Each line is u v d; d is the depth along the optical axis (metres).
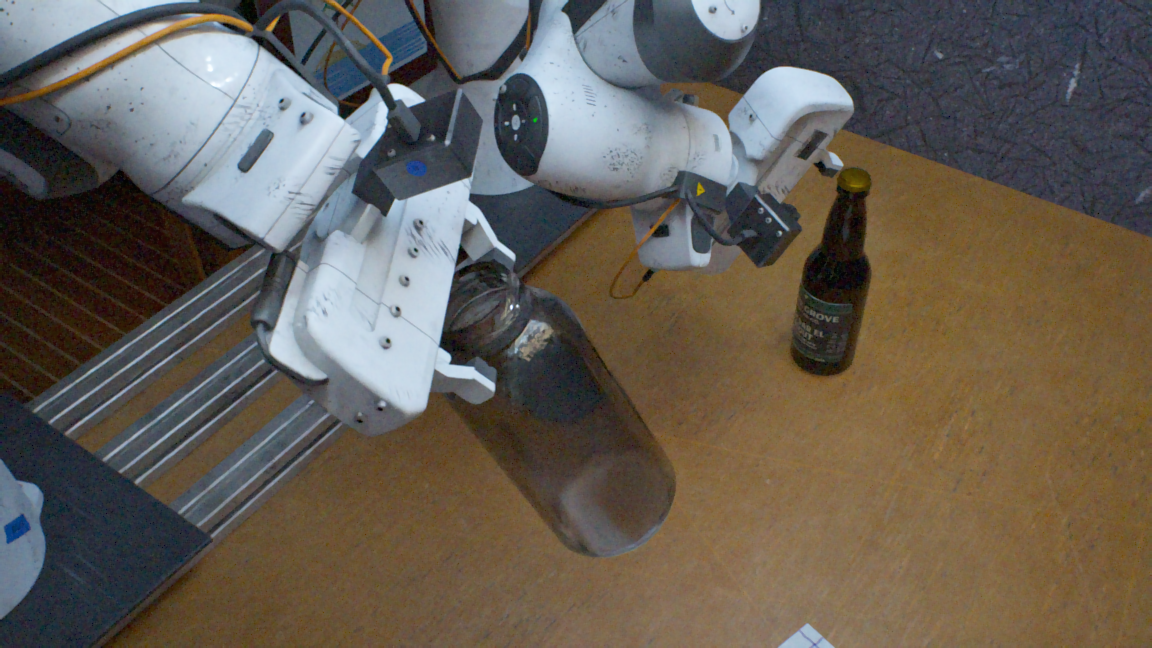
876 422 1.104
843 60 1.415
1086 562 0.984
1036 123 1.312
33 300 2.453
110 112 0.480
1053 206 1.353
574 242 1.309
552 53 0.803
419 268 0.576
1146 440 1.085
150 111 0.485
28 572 0.916
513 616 0.949
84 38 0.457
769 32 1.455
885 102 1.414
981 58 1.305
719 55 0.759
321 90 0.542
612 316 1.217
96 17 0.463
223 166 0.499
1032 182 1.358
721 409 1.118
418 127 0.522
